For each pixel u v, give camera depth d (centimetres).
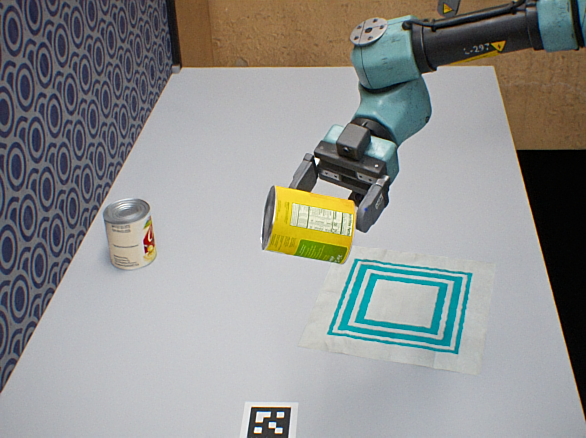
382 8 322.7
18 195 126.4
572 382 117.7
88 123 155.9
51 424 115.7
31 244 131.3
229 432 112.9
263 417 114.9
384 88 108.5
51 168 138.8
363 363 122.9
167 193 166.1
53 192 139.8
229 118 193.0
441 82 204.2
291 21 328.0
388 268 141.9
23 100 127.8
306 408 115.9
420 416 113.7
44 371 124.7
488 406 114.7
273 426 113.4
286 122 189.9
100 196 163.0
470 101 194.6
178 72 216.1
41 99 134.5
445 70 210.1
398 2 321.0
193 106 199.3
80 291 140.7
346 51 332.3
